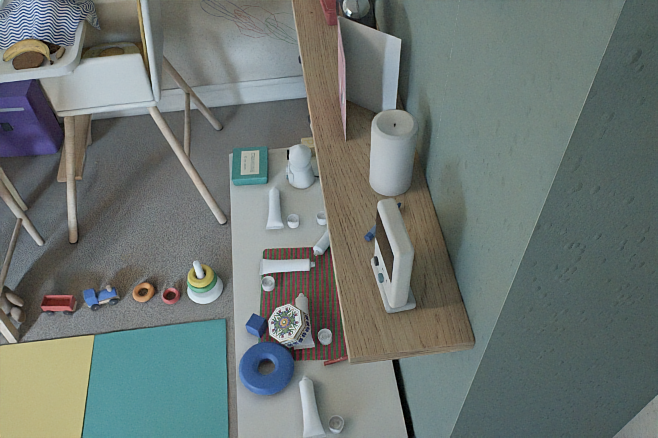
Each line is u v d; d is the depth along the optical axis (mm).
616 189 461
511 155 519
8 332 1998
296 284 1428
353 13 916
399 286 671
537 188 473
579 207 474
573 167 434
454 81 662
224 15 2428
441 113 731
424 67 789
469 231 671
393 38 820
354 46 873
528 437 946
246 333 1353
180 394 1908
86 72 1835
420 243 782
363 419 1224
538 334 650
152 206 2407
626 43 350
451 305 724
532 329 638
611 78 371
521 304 590
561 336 661
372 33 836
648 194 472
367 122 928
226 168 2526
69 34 1854
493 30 527
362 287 743
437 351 700
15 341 2038
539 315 614
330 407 1241
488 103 562
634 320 653
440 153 758
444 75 699
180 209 2393
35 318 2101
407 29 862
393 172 796
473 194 641
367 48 861
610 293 596
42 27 1789
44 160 2587
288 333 1284
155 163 2556
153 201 2424
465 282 711
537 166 468
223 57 2584
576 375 760
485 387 753
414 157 879
